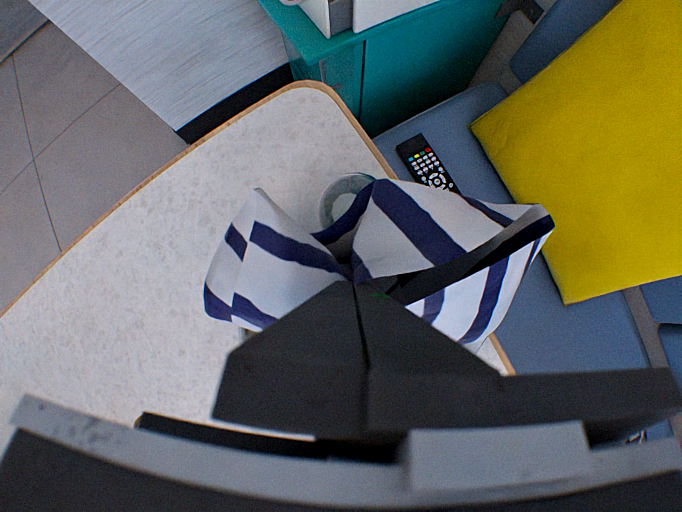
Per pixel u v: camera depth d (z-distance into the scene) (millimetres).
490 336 223
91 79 1036
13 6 894
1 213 1013
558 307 496
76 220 1000
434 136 516
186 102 821
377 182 165
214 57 727
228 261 133
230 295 135
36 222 1005
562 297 477
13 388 226
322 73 485
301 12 372
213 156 233
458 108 519
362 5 319
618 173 303
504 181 470
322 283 133
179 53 647
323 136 232
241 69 829
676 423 520
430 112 523
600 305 494
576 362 489
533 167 400
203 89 815
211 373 224
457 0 377
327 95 234
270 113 234
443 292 132
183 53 654
